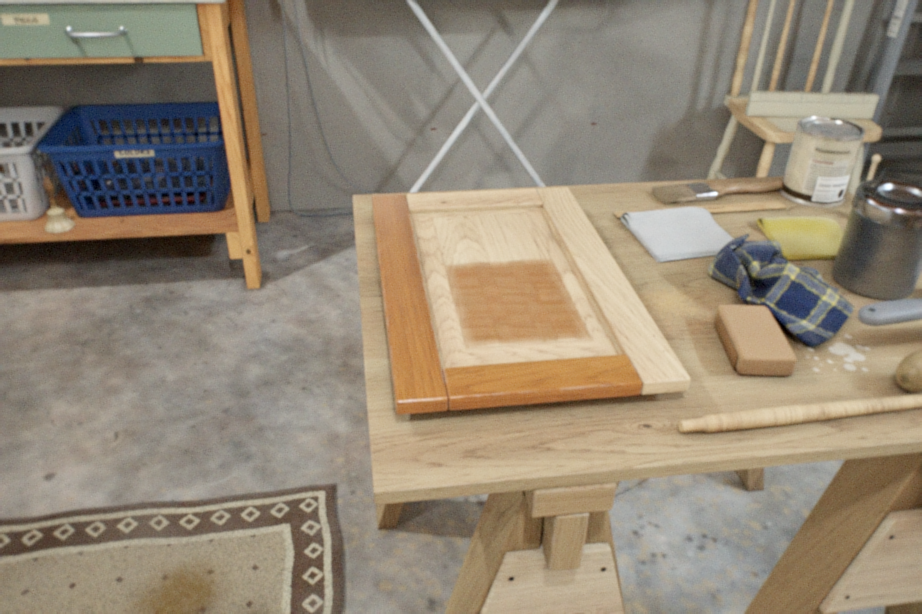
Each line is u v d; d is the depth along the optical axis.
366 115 2.798
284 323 2.299
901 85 3.051
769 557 1.606
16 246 2.665
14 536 1.602
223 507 1.678
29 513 1.668
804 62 2.940
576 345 0.926
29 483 1.741
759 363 0.924
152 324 2.281
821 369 0.953
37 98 2.602
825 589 1.027
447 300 1.006
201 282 2.488
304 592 1.503
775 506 1.725
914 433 0.856
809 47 2.911
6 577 1.522
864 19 2.885
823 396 0.908
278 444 1.862
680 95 2.936
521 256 1.104
